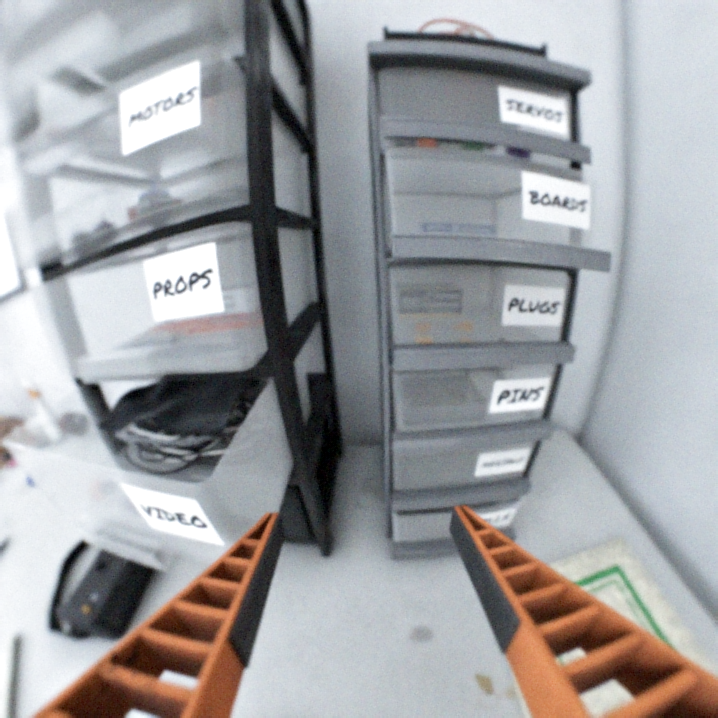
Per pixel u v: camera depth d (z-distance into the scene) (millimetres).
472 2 255
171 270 173
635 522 314
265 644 235
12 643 141
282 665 213
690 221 253
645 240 360
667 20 162
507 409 285
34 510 343
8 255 473
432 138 169
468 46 130
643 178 323
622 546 283
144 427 266
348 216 464
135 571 265
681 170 242
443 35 152
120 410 270
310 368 592
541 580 50
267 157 178
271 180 193
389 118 163
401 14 280
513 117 166
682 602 180
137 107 111
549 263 177
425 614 273
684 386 303
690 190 238
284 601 295
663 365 352
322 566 351
